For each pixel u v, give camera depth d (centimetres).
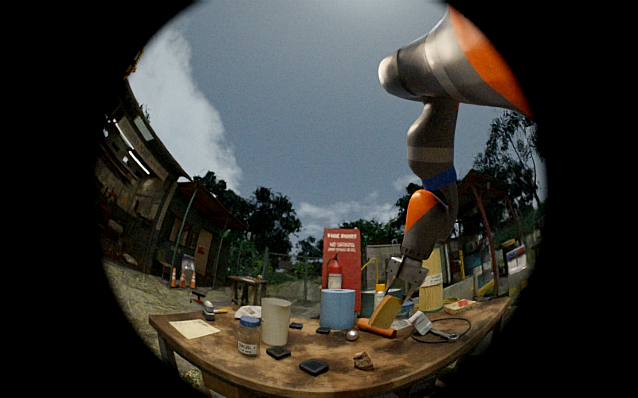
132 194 221.8
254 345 20.4
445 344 14.5
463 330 15.6
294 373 15.4
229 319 38.0
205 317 29.4
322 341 34.5
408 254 33.4
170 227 270.7
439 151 23.8
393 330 32.4
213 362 10.6
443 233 28.4
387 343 27.7
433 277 52.3
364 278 457.1
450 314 31.7
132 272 87.1
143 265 132.6
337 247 184.2
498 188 219.7
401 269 33.8
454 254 302.6
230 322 35.6
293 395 8.7
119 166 148.1
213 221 514.2
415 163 29.6
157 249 197.0
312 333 41.6
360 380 12.4
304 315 277.9
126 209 190.3
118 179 149.4
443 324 26.5
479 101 7.5
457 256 297.7
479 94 6.1
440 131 22.5
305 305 390.6
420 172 29.1
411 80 17.1
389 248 327.1
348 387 10.5
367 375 13.7
